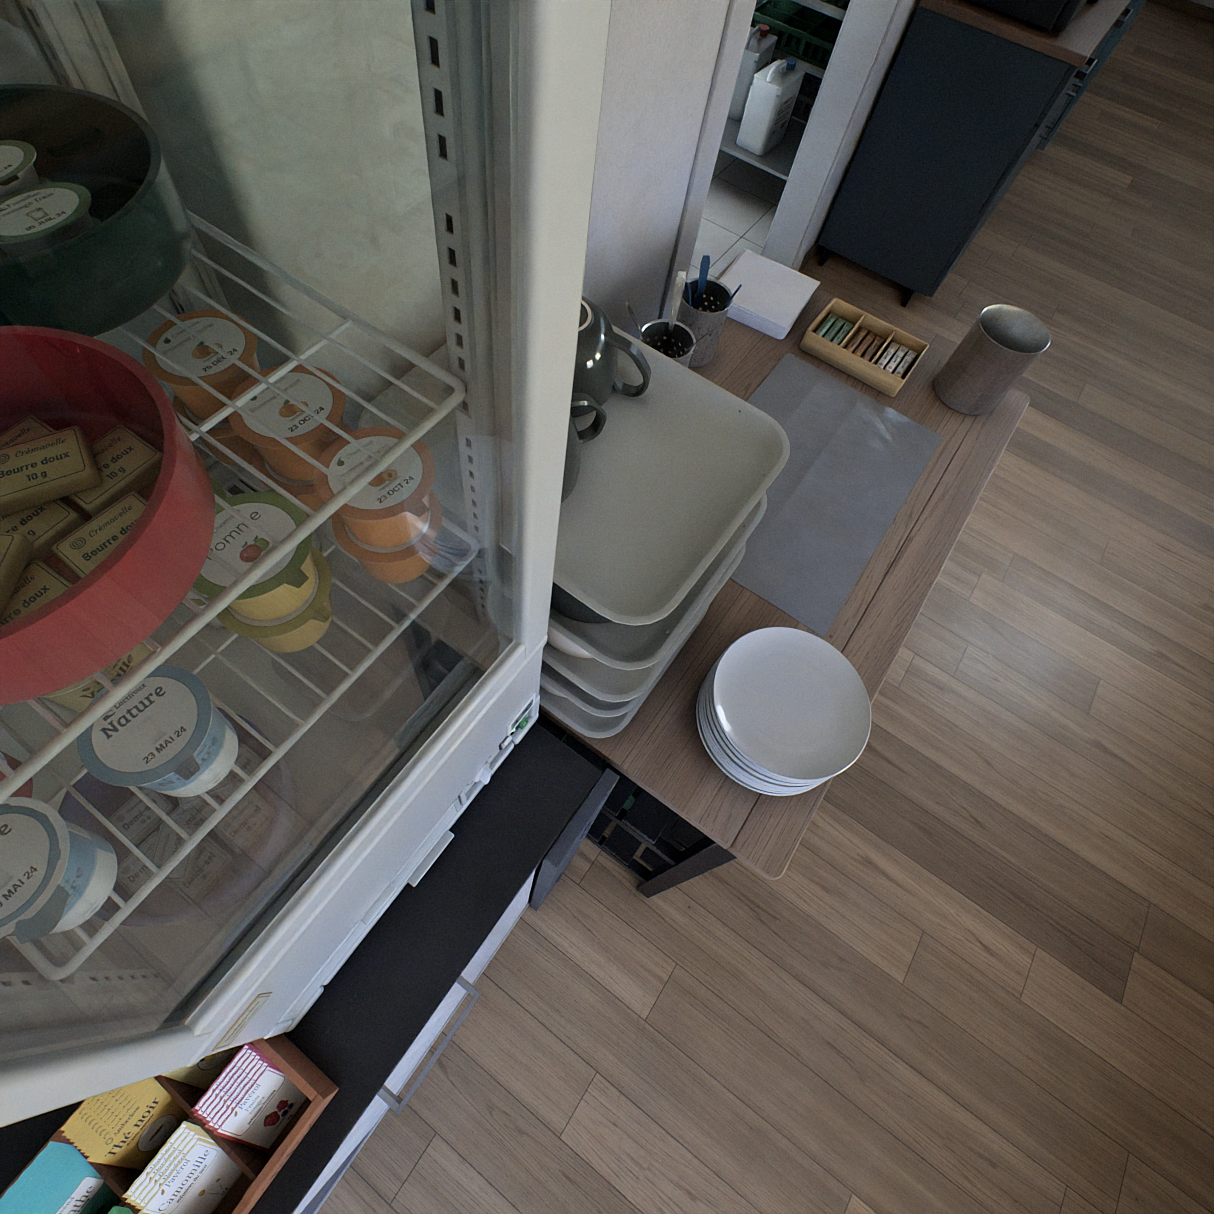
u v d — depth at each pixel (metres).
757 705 0.849
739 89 2.807
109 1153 0.617
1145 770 1.863
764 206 2.974
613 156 1.142
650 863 1.504
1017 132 2.118
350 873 0.549
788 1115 1.429
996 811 1.775
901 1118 1.442
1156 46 4.069
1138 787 1.838
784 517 1.106
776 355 1.288
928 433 1.222
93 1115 0.618
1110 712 1.939
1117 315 2.808
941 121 2.212
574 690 0.836
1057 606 2.097
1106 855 1.744
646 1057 1.457
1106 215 3.157
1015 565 2.159
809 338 1.270
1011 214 3.098
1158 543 2.248
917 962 1.589
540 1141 1.375
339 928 0.638
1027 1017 1.553
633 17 0.979
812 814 0.882
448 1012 1.219
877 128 2.330
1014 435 2.432
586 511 0.658
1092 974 1.607
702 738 0.893
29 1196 0.592
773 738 0.830
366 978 0.748
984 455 1.209
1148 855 1.752
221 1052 0.685
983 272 2.874
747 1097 1.438
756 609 1.021
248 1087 0.643
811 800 0.891
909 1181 1.393
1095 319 2.784
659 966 1.542
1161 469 2.410
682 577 0.619
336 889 0.542
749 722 0.837
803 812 0.882
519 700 0.738
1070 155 3.388
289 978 0.588
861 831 1.722
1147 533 2.265
